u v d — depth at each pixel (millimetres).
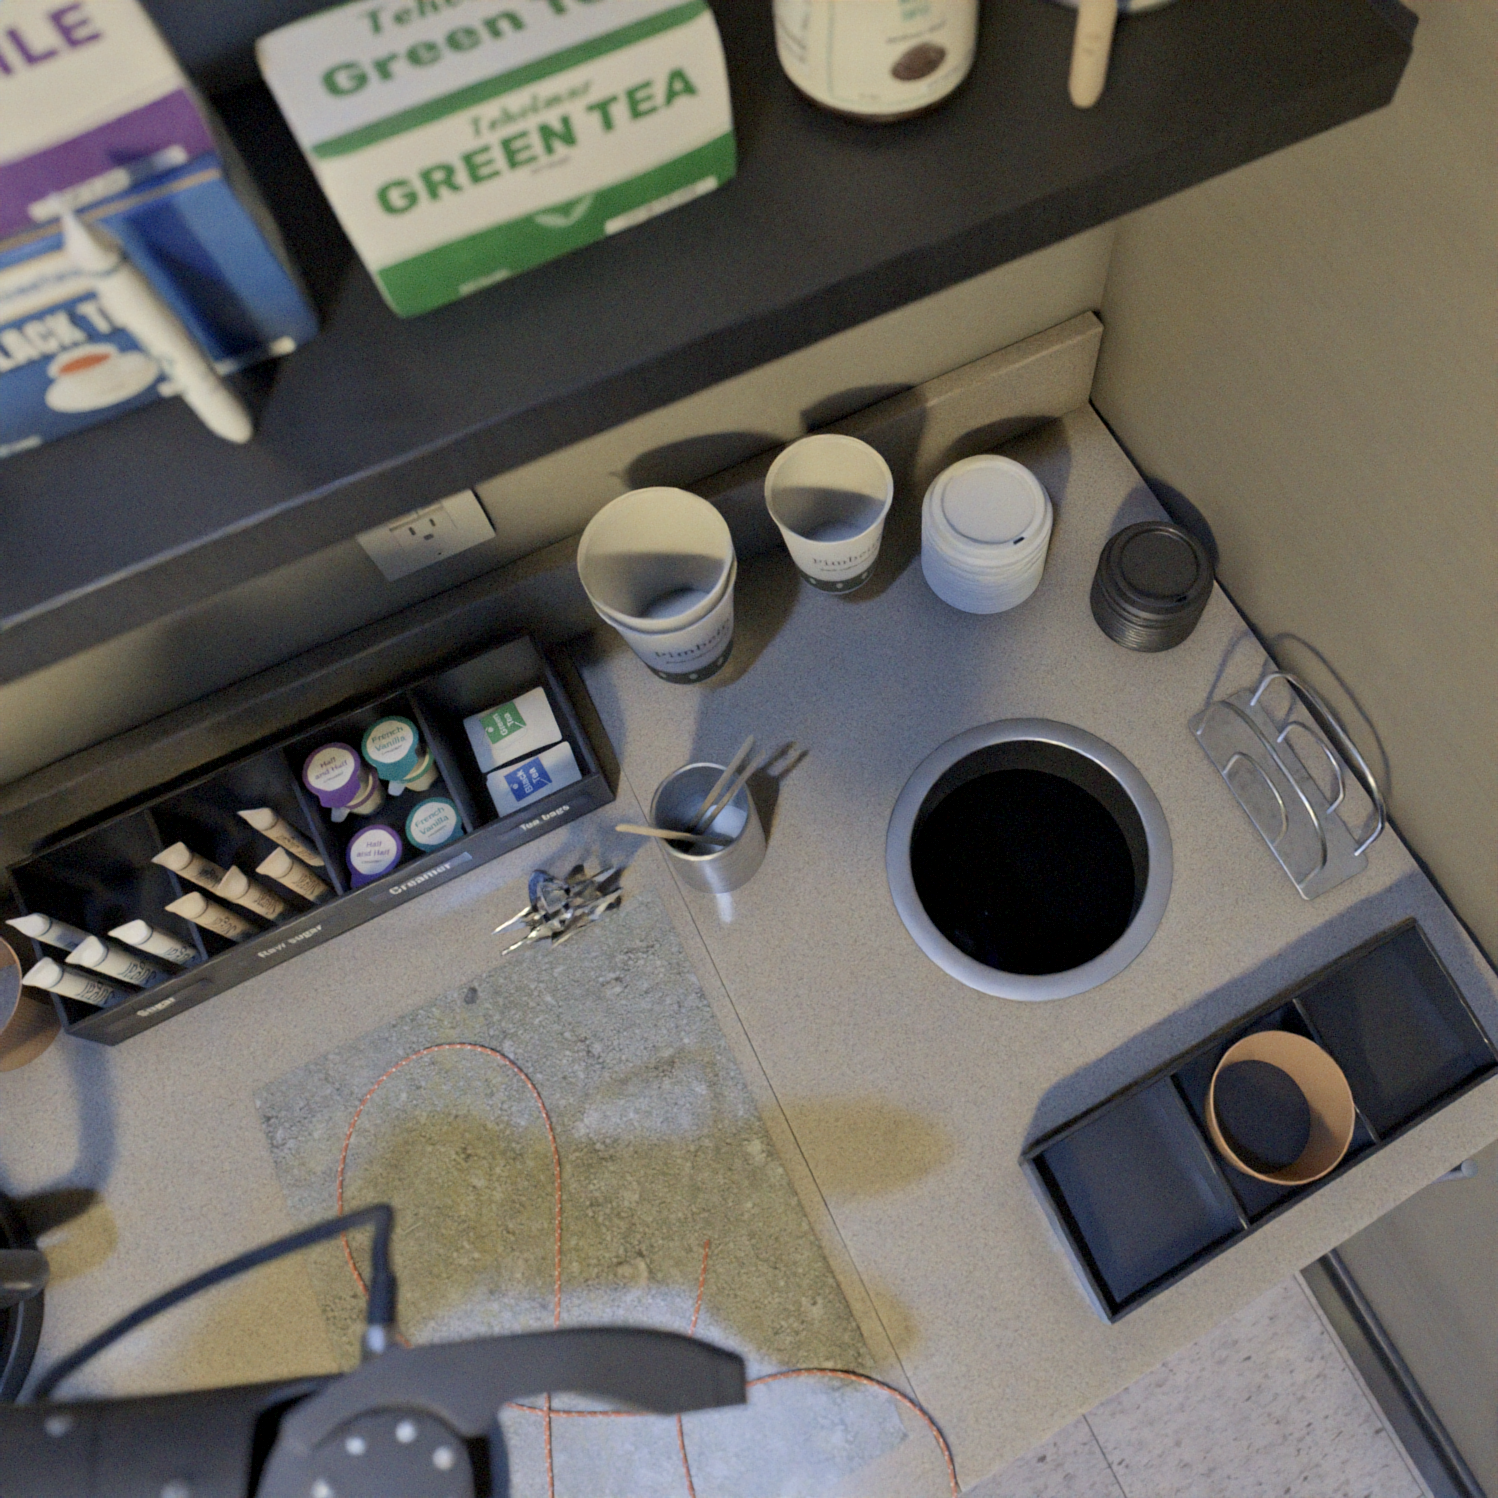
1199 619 986
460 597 865
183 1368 754
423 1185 800
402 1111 818
